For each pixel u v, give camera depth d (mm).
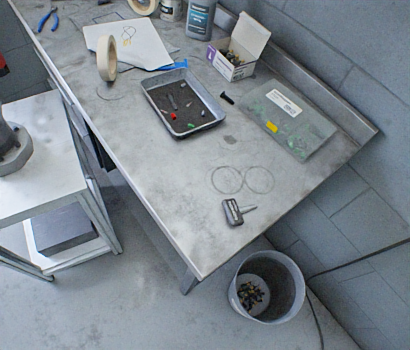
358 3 525
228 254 492
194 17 742
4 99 1392
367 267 905
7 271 1185
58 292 1175
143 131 606
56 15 791
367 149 693
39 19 790
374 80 585
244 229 519
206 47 788
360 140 656
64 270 1227
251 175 580
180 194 540
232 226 519
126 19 818
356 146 661
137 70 705
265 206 548
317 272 1186
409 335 883
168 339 1138
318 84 676
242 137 629
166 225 506
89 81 668
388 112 596
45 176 699
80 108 632
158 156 578
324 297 1238
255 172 585
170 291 1243
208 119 641
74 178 707
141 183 542
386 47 527
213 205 536
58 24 784
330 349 1177
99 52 581
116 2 877
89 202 768
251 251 1382
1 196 656
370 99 617
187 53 763
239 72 704
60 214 1106
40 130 770
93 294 1193
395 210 707
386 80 563
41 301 1145
